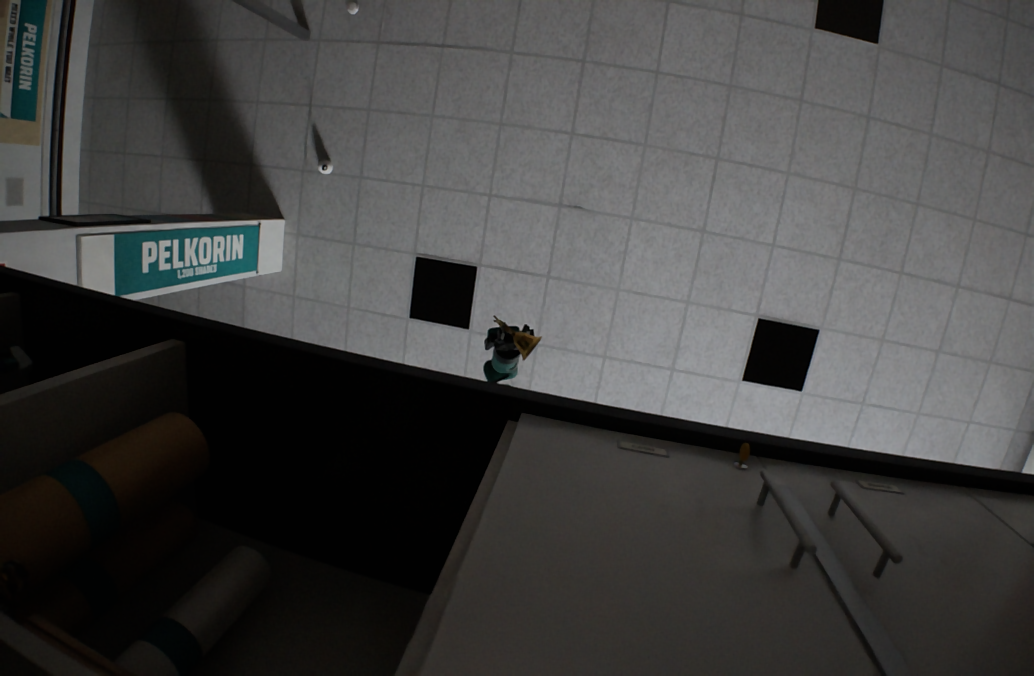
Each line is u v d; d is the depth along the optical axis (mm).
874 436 3922
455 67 3838
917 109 3356
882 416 3878
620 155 3798
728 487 633
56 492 483
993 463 3788
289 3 3910
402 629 799
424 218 4126
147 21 4129
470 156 3967
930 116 3348
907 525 569
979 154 3331
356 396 831
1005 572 466
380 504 869
